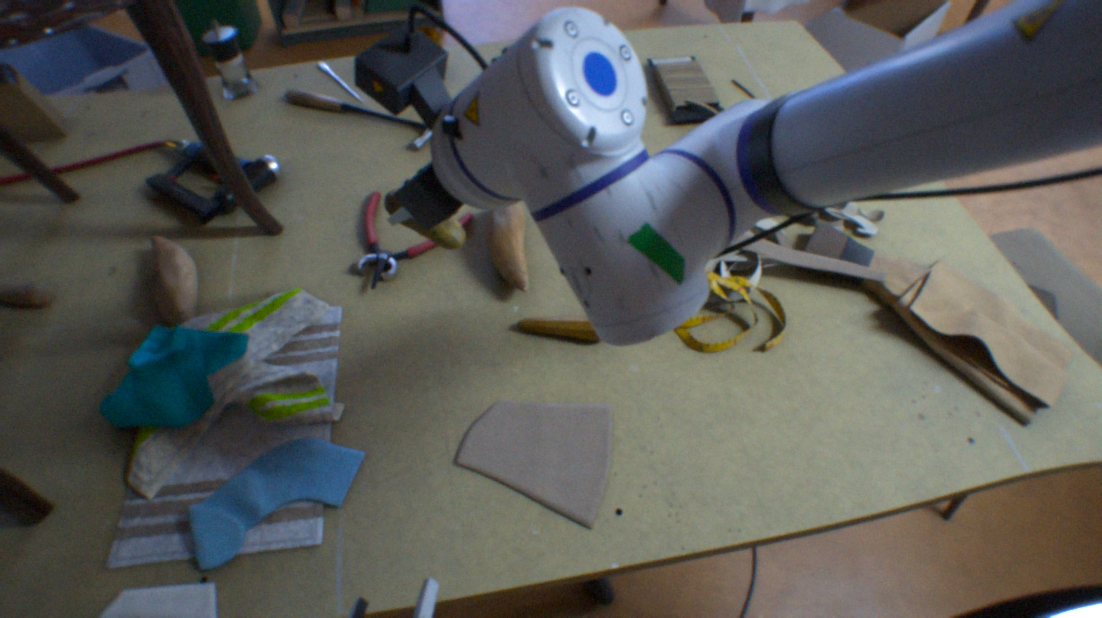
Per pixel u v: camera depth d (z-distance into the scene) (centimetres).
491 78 39.3
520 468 64.3
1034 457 64.6
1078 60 25.0
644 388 70.8
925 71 30.6
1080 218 210.1
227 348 68.1
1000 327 72.6
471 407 69.2
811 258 80.4
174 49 61.1
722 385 71.1
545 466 64.4
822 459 65.1
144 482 61.8
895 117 32.5
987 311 77.3
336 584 57.0
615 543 59.5
